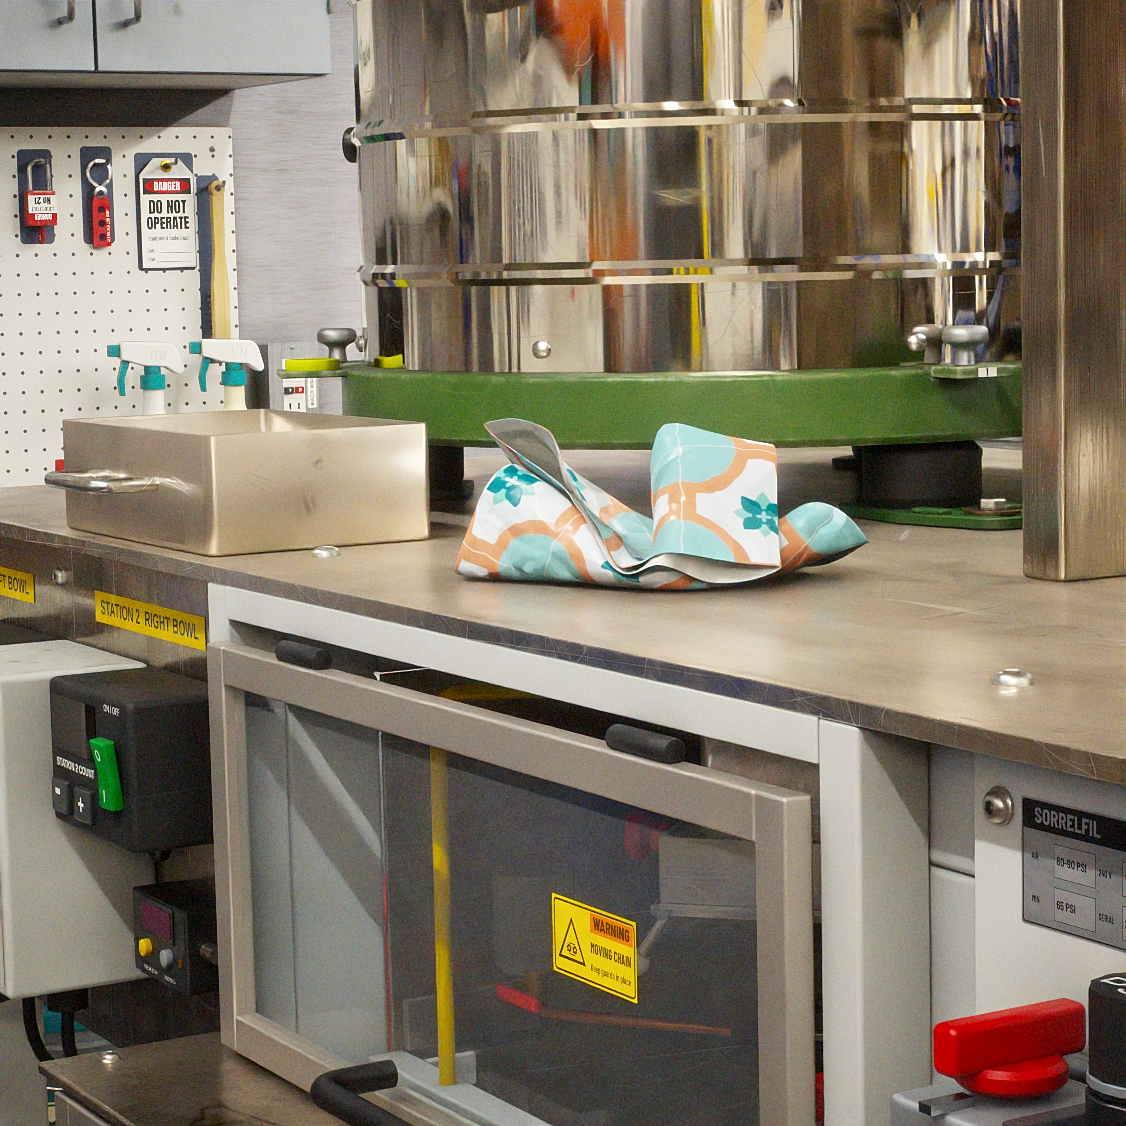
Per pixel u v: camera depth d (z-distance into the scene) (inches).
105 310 146.02
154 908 56.61
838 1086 36.60
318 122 152.09
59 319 144.79
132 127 145.94
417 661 45.96
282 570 51.92
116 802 53.81
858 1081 36.22
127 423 61.55
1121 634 41.09
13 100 143.31
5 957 57.52
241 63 136.81
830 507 48.36
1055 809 33.88
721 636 41.83
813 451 78.71
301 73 138.52
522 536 48.42
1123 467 47.81
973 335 57.09
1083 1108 31.96
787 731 36.99
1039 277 47.25
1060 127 46.55
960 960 36.10
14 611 65.41
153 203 146.60
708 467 48.17
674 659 39.60
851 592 46.75
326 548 54.07
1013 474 69.50
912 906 36.36
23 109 143.62
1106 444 47.57
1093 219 47.02
